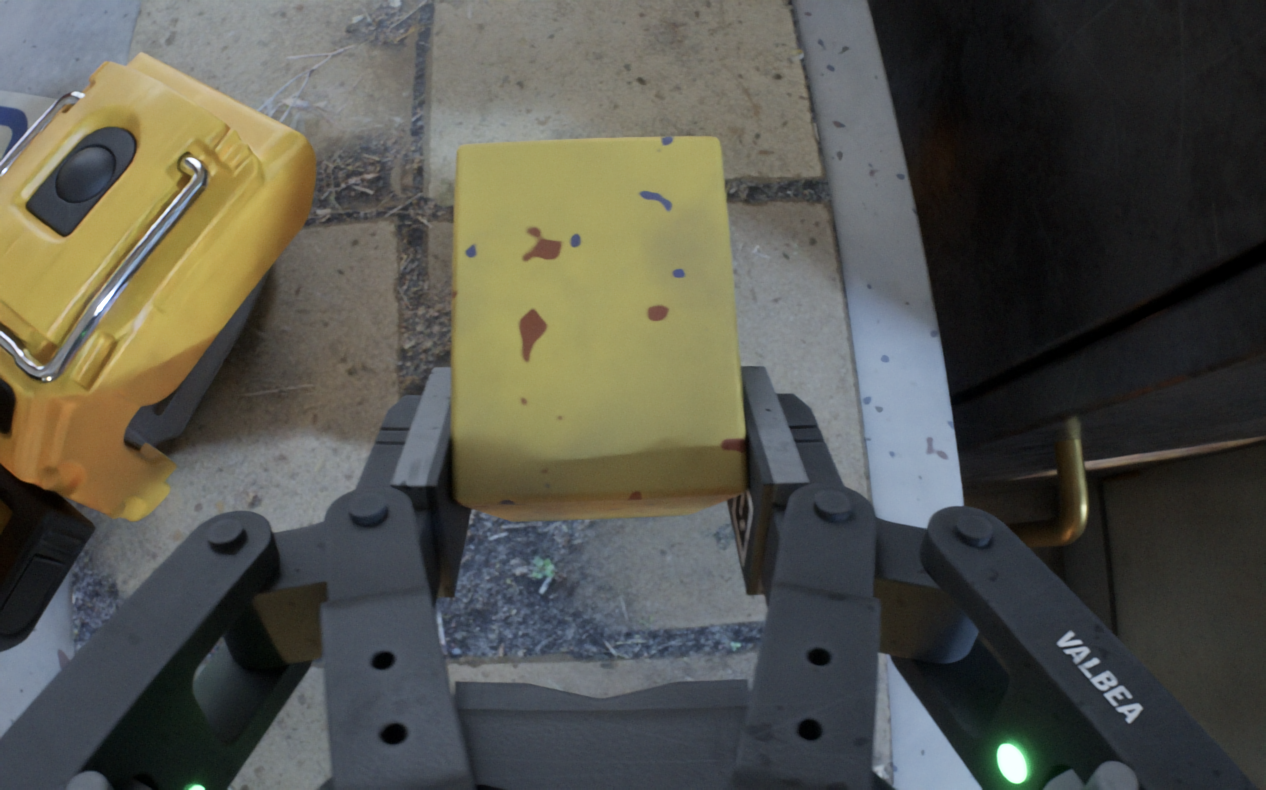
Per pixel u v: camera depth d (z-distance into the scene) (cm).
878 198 21.0
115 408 14.6
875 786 6.6
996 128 21.6
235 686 9.5
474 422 11.6
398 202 20.5
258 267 16.6
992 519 9.7
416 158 20.8
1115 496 85.9
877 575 9.6
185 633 7.8
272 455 18.9
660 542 18.7
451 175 20.7
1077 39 16.8
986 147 22.3
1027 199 20.3
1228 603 65.1
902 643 10.0
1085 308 18.0
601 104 21.2
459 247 12.2
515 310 12.0
